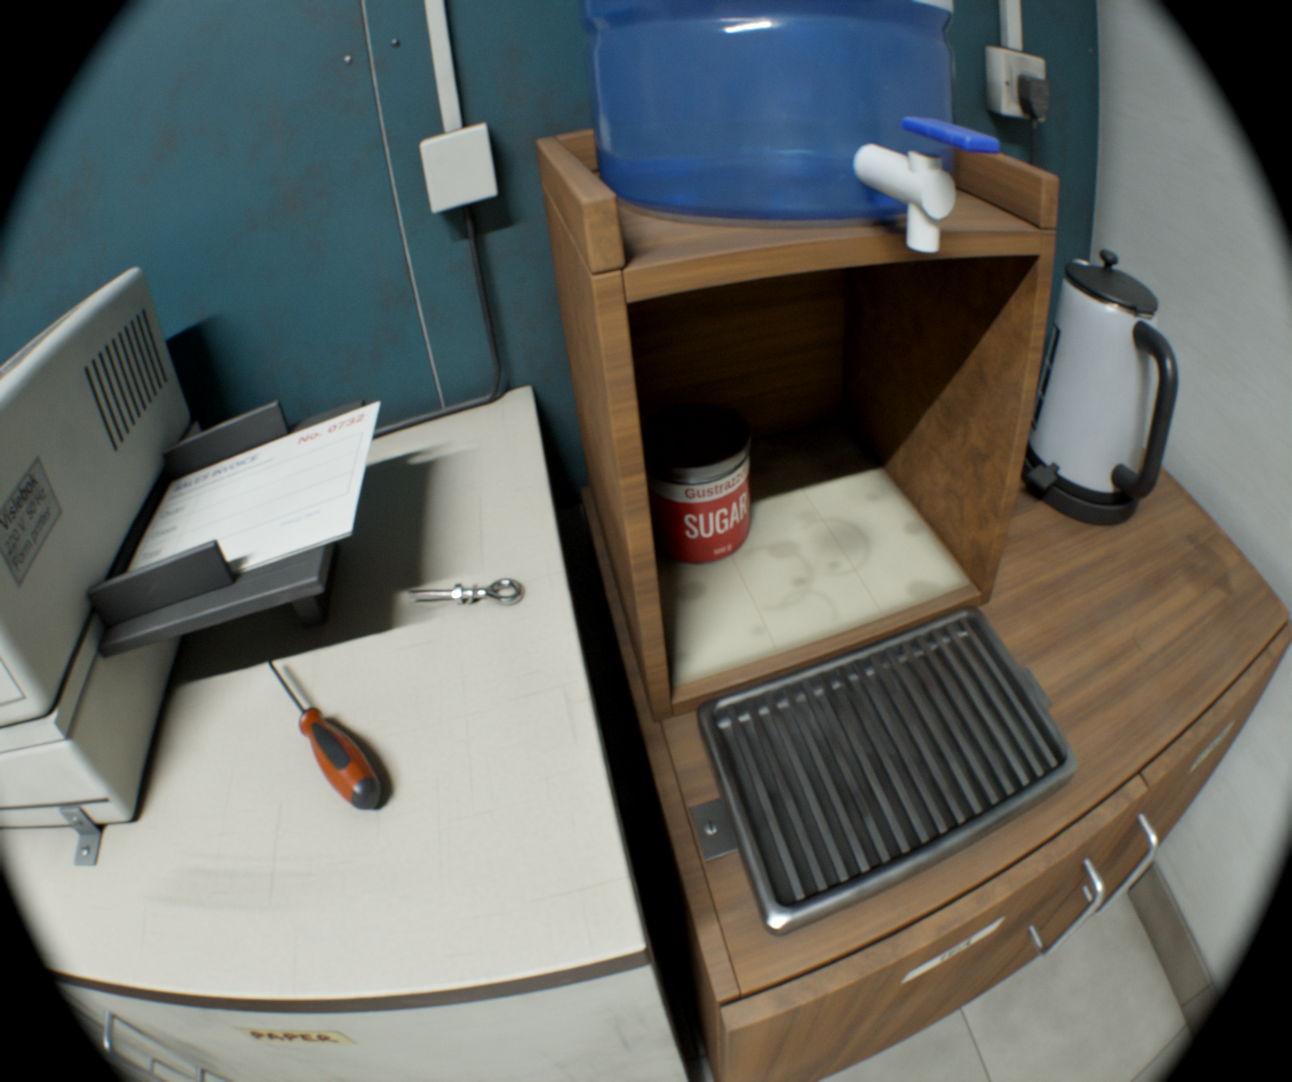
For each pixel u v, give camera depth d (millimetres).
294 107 427
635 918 262
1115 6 455
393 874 284
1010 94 524
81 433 304
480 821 305
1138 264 613
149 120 373
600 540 647
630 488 369
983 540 493
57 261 395
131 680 332
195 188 430
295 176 463
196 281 478
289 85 414
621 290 306
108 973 217
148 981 221
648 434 569
